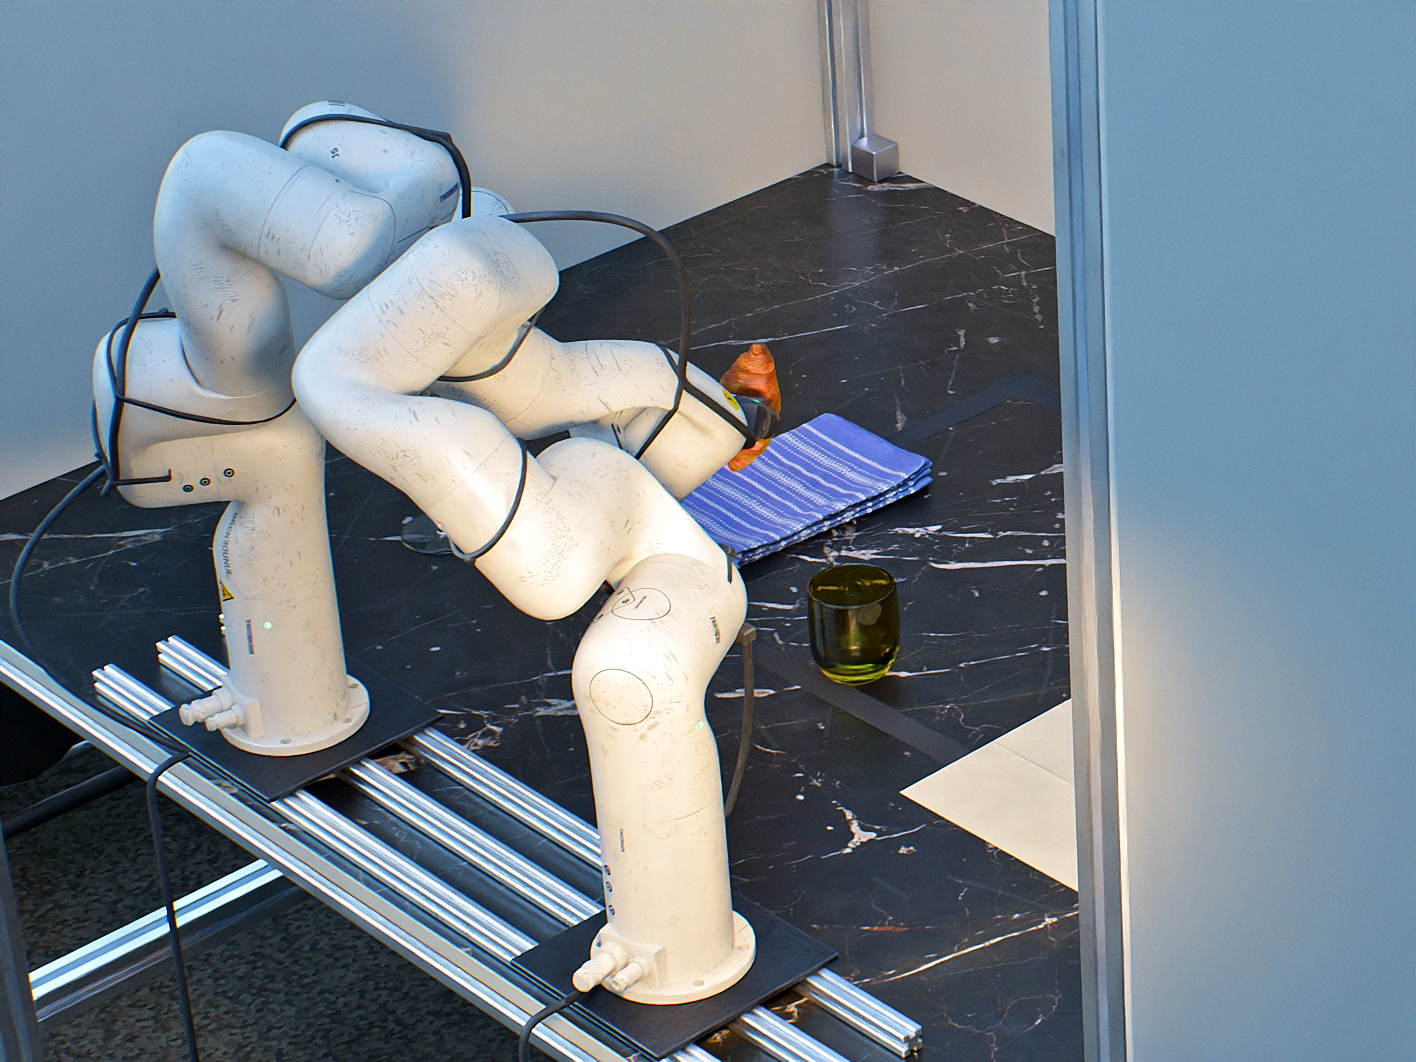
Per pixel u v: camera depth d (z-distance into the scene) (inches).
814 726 134.64
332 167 121.88
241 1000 167.96
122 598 141.66
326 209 117.81
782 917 124.78
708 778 117.32
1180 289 92.69
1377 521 101.26
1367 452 100.05
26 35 142.74
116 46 145.79
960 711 135.55
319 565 129.52
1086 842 98.63
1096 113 89.14
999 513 147.64
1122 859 97.85
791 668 137.90
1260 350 95.60
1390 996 108.39
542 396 121.83
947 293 163.78
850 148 173.71
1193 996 101.56
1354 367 98.58
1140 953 99.32
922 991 121.41
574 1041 120.02
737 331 160.64
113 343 122.59
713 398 126.15
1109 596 94.67
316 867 127.93
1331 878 104.56
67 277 147.20
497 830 128.90
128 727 129.43
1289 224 94.97
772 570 143.84
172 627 139.93
